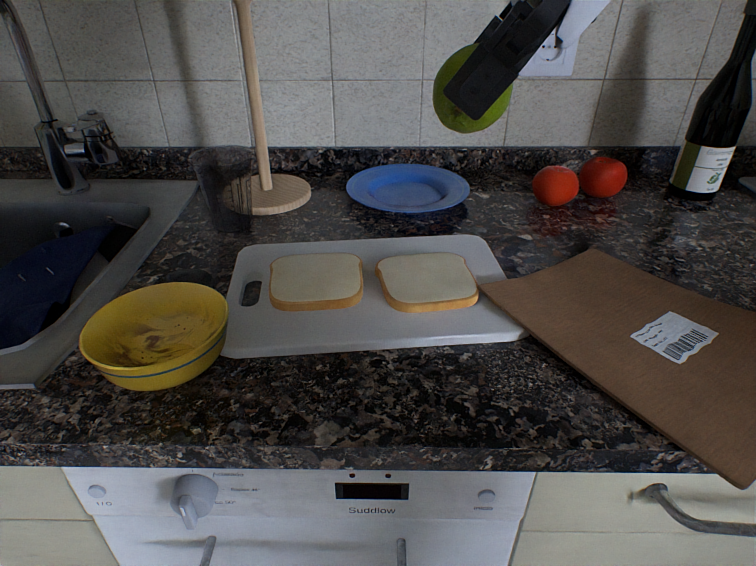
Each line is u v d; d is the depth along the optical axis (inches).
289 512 19.38
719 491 19.01
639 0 29.81
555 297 21.76
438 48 31.46
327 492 18.62
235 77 32.63
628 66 31.85
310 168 35.25
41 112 29.24
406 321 20.02
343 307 20.69
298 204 30.15
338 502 18.96
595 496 19.32
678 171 30.48
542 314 20.29
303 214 29.41
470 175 34.40
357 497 18.69
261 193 30.69
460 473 17.85
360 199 29.33
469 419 16.40
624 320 20.41
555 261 24.75
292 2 30.19
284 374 18.21
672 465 15.74
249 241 26.69
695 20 30.35
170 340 19.28
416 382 17.83
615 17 30.33
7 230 31.53
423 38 31.17
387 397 17.23
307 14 30.53
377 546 20.93
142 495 18.93
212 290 18.86
